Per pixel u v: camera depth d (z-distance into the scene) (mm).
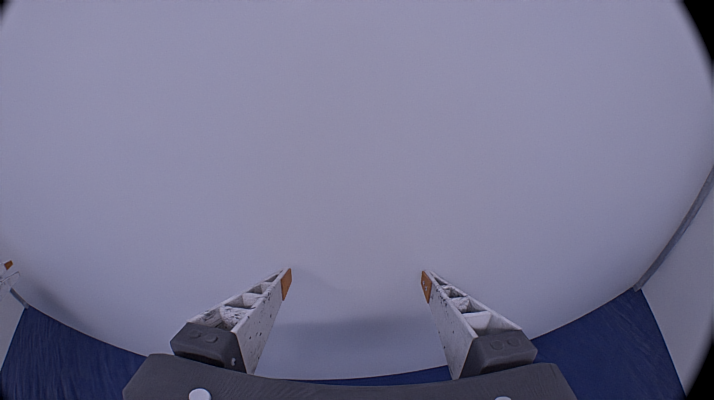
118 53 71
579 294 259
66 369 269
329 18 77
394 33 81
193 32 74
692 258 171
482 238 153
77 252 154
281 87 93
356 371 327
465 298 104
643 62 66
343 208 132
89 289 198
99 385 277
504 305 226
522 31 75
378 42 83
